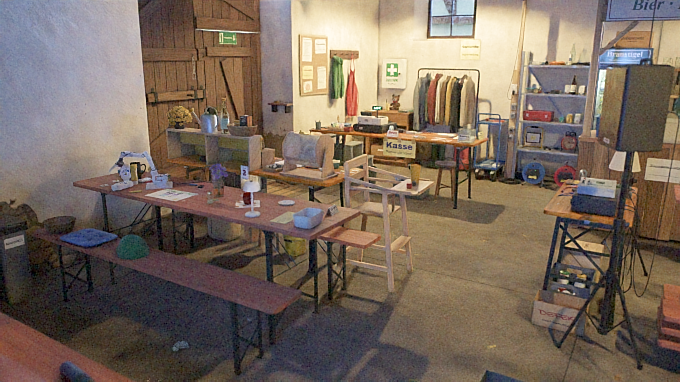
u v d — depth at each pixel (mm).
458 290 3831
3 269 3472
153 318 3387
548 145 7372
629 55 6041
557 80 7128
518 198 6374
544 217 5612
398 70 8156
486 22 7465
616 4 4635
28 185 3902
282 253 4535
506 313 3485
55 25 3909
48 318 3369
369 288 3857
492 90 7624
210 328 3269
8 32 3628
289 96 6699
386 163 8310
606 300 2974
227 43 6251
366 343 3110
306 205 3266
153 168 3668
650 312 3500
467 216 5633
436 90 7573
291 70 6593
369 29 8106
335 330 3257
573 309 3193
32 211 3955
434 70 8023
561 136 7254
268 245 2934
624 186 2803
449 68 7540
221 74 6238
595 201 3079
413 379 2758
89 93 4231
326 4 6993
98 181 3859
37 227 4005
